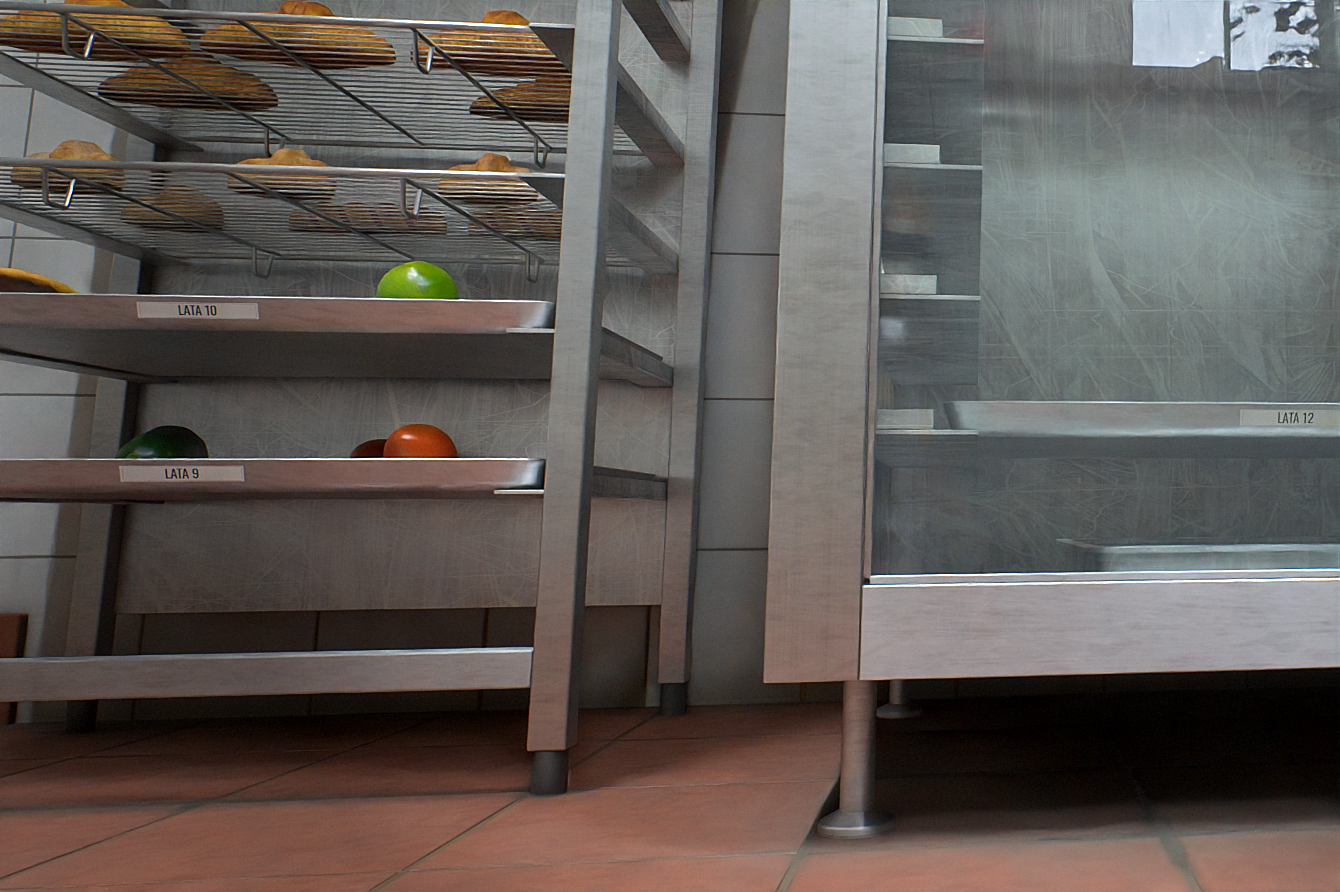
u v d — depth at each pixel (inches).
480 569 47.14
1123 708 47.39
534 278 47.22
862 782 29.29
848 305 28.30
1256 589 28.69
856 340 28.20
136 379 45.28
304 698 47.45
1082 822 29.72
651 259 46.79
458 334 35.87
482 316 35.47
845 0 29.34
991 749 39.49
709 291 51.88
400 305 35.11
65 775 36.52
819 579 27.32
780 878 25.43
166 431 37.09
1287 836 28.27
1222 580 28.62
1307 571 29.07
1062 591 28.05
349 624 48.05
